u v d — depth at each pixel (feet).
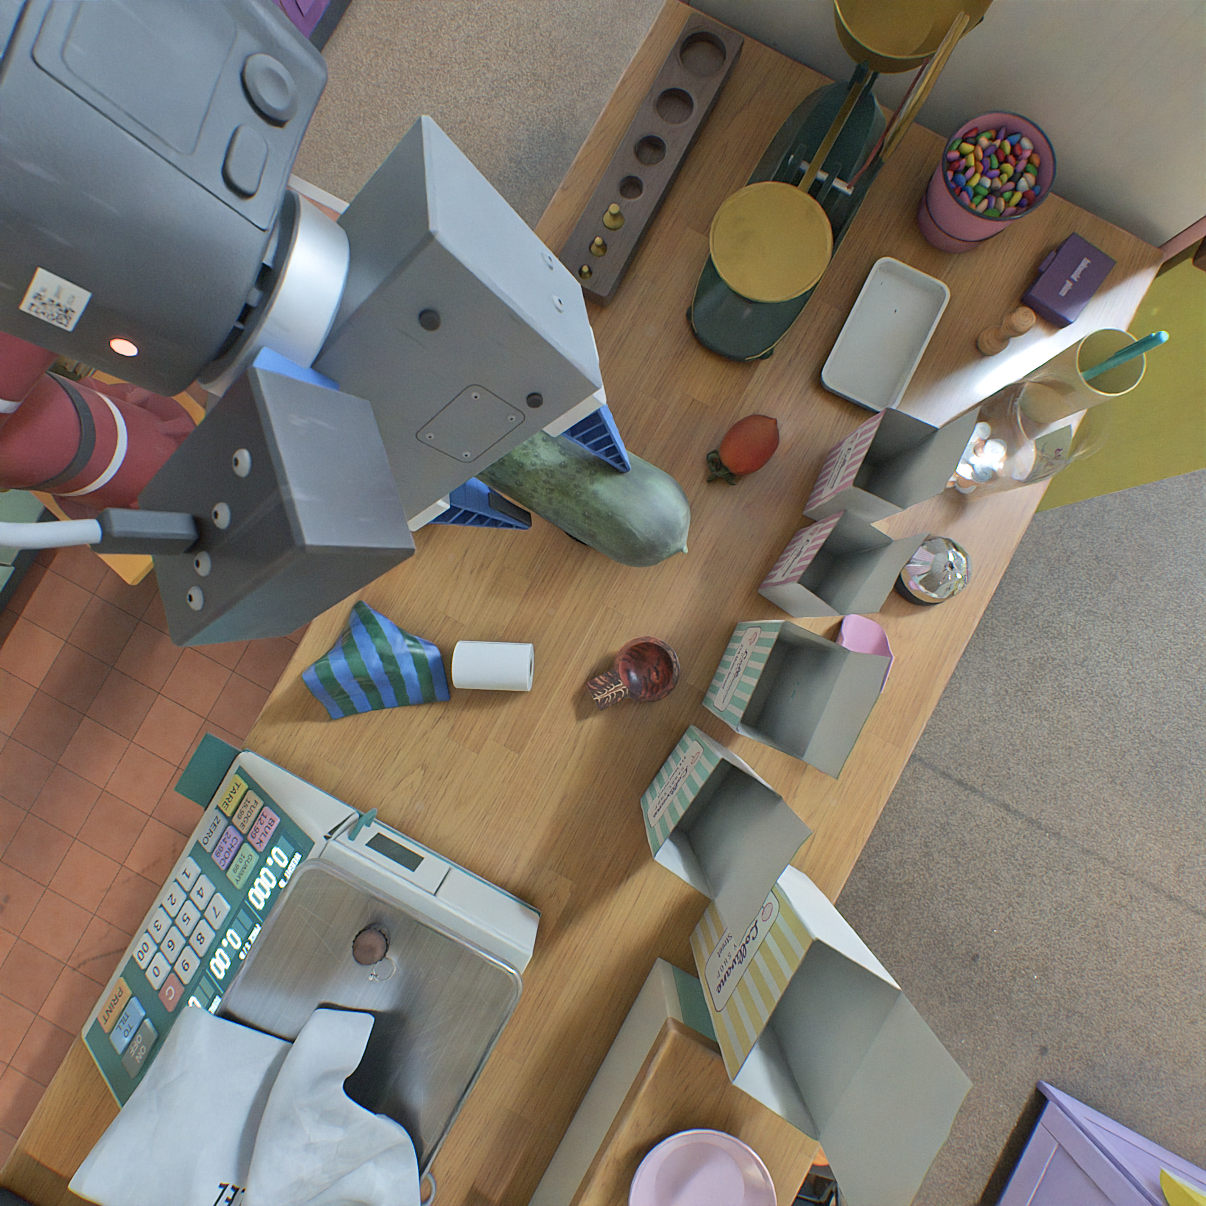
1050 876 4.991
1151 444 3.192
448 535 2.087
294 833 1.783
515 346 0.562
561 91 5.320
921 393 2.114
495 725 2.055
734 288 1.668
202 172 0.412
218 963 1.767
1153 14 1.657
